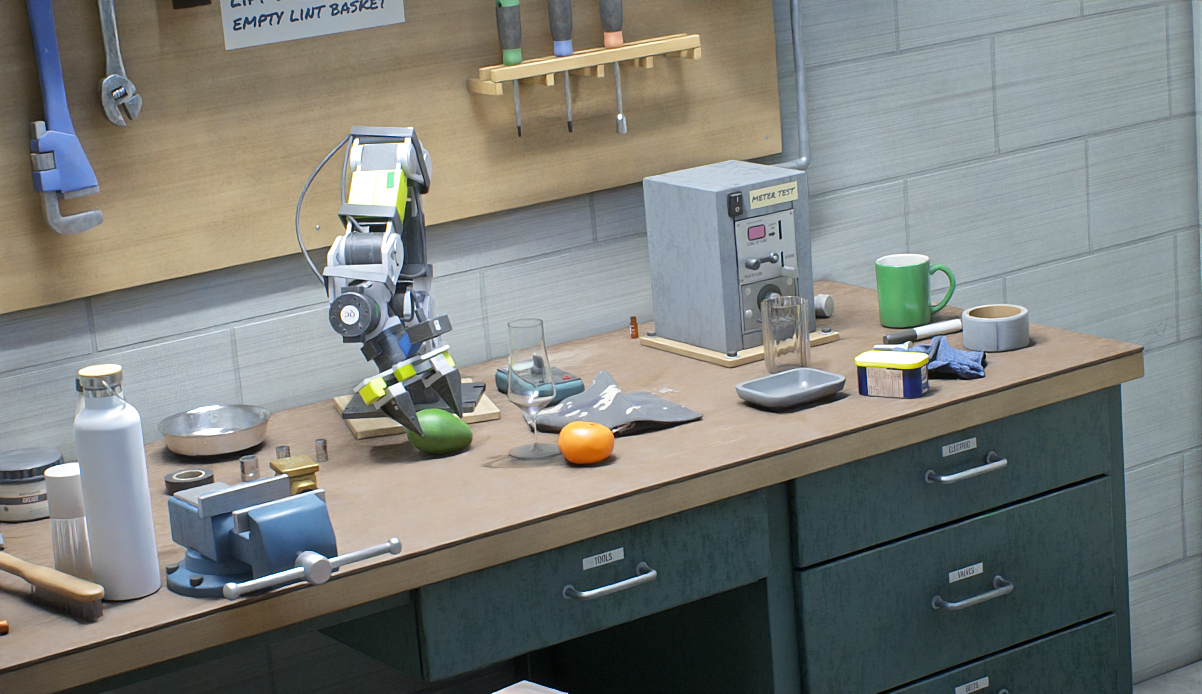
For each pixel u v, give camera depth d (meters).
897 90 4.391
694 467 3.394
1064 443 3.765
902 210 4.435
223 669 3.835
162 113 3.633
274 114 3.730
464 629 3.234
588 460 3.427
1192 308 4.862
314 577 2.929
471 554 3.198
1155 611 4.923
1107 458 3.818
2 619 3.031
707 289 3.893
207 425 3.705
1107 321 4.743
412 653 3.236
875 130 4.377
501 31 3.850
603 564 3.338
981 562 3.707
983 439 3.675
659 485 3.343
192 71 3.649
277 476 3.075
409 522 3.264
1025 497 3.738
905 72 4.395
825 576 3.549
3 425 3.590
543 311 4.058
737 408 3.646
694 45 4.023
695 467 3.394
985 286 4.565
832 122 4.323
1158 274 4.799
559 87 3.991
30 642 2.948
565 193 4.025
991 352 3.827
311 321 3.834
